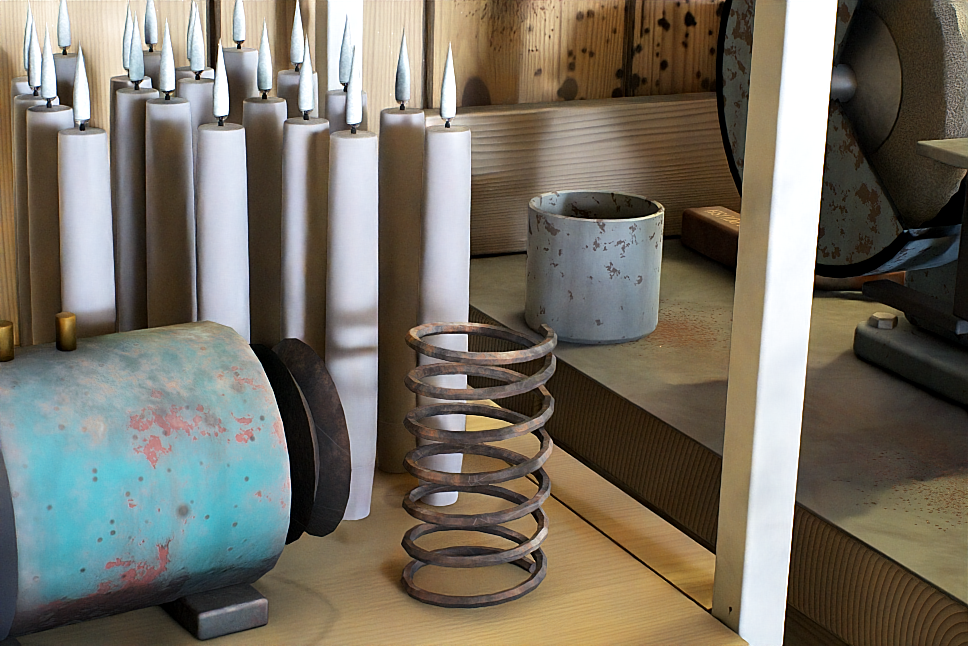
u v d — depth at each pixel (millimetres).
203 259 787
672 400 922
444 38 1156
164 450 669
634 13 1215
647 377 955
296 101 915
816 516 791
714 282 1138
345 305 782
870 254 841
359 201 769
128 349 693
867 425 894
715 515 868
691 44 1241
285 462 694
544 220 1001
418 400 820
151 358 690
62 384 666
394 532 803
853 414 909
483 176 1163
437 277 798
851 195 849
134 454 663
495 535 803
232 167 775
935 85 810
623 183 1212
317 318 814
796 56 655
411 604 734
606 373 960
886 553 747
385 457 867
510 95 1189
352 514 812
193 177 891
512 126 1162
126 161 857
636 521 823
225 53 980
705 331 1037
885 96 839
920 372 948
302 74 789
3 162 1052
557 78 1201
